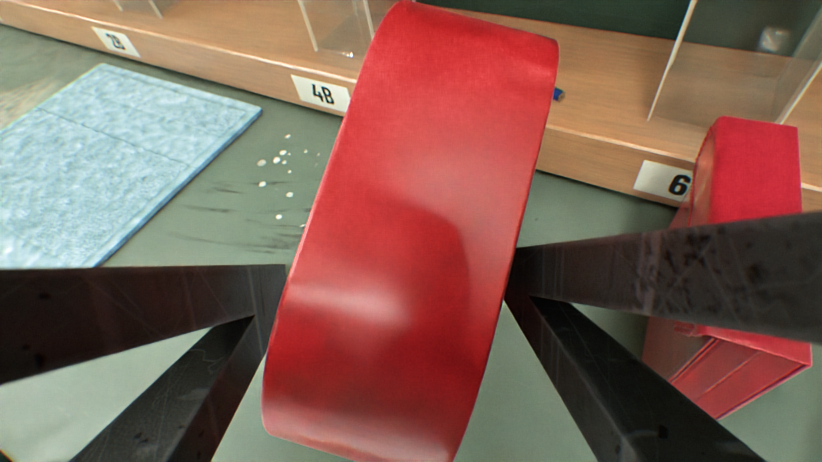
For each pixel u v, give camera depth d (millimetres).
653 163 263
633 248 51
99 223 338
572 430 217
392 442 79
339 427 80
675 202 278
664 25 334
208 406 66
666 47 334
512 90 84
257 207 333
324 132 377
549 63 88
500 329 252
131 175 367
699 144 272
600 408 62
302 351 75
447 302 75
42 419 253
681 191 269
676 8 322
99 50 517
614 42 346
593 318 249
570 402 71
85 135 410
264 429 235
